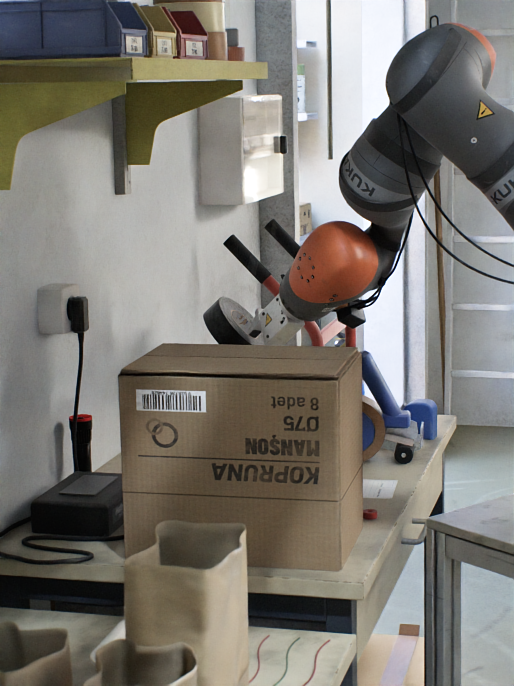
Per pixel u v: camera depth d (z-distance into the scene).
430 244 6.243
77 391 2.244
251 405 1.893
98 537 2.054
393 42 5.442
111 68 2.416
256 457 1.904
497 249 6.173
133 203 2.606
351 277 2.377
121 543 2.044
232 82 2.441
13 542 2.059
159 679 1.226
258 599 1.927
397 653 3.291
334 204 6.320
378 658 3.267
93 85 1.896
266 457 1.901
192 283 2.962
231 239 2.962
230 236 2.964
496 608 4.133
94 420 2.445
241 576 1.320
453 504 5.154
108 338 2.500
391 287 5.607
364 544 2.018
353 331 3.285
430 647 2.289
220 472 1.919
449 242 5.995
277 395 1.883
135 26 1.933
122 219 2.552
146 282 2.685
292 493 1.902
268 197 3.455
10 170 1.946
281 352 2.021
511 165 2.130
